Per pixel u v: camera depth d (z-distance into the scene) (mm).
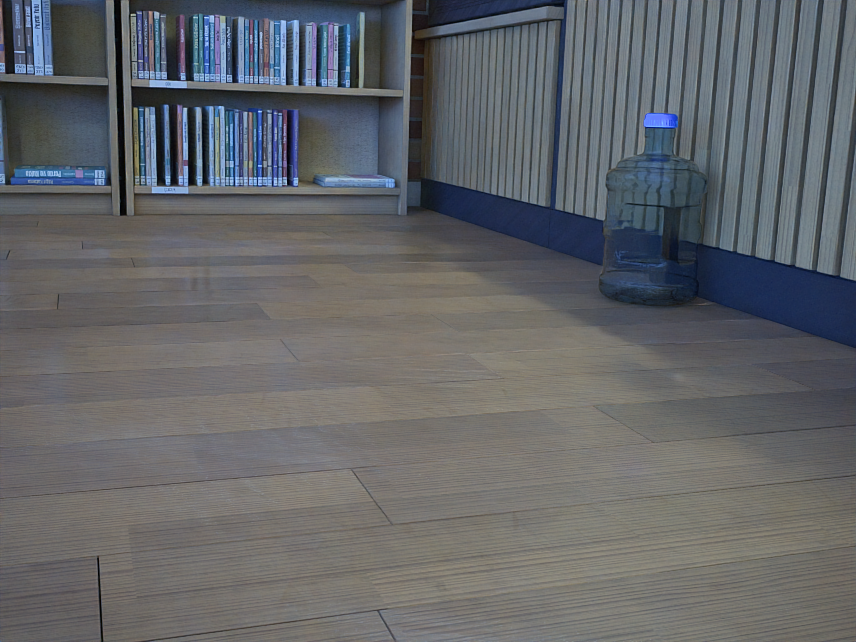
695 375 1440
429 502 944
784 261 1786
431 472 1022
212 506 917
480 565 817
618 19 2301
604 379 1401
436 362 1462
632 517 925
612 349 1581
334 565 808
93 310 1732
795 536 896
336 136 3574
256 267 2238
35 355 1422
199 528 869
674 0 2091
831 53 1657
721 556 850
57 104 3256
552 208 2695
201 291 1937
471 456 1072
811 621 745
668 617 744
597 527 900
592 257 2480
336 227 3011
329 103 3542
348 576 790
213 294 1912
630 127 2265
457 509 929
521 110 2815
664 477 1030
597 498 968
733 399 1325
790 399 1334
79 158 3311
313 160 3564
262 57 3179
